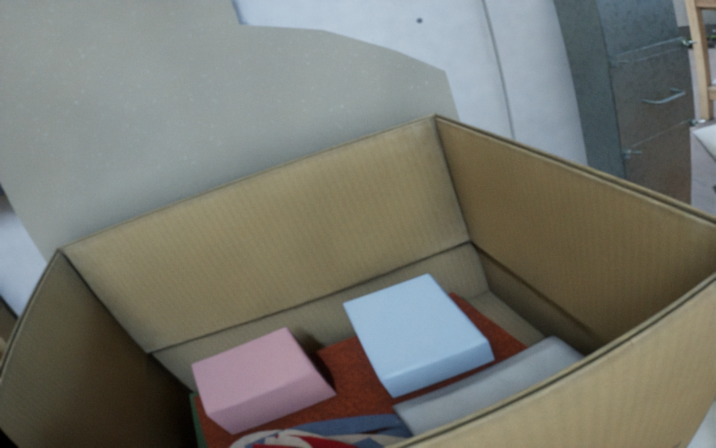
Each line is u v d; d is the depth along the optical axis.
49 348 0.252
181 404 0.439
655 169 0.714
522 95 0.671
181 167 0.442
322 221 0.475
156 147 0.426
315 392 0.380
